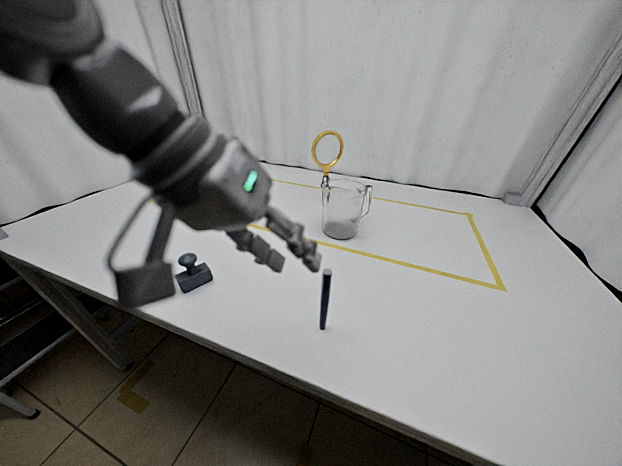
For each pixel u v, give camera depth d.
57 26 0.092
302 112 0.956
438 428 0.281
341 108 0.888
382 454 0.801
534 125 0.714
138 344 1.098
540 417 0.294
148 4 0.835
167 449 0.795
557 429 0.284
